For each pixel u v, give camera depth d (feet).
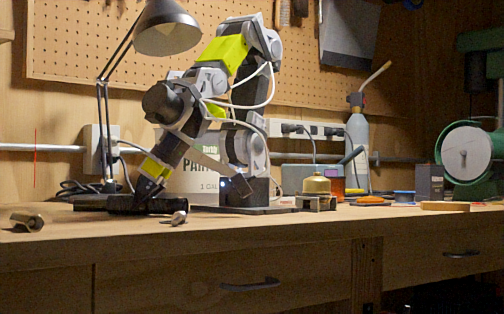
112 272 2.862
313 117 6.616
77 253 2.574
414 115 7.797
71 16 4.763
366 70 6.946
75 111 4.875
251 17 3.969
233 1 5.797
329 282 3.820
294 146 6.436
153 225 3.074
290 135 6.232
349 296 3.943
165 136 3.601
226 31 4.028
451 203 4.509
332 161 6.816
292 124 6.093
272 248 3.510
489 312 6.614
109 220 3.293
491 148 5.567
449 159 5.853
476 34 7.213
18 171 4.590
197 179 4.762
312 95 6.489
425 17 7.933
